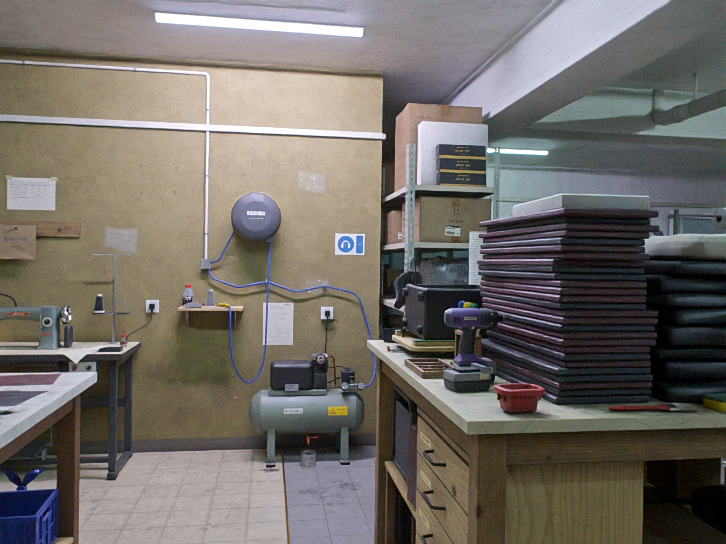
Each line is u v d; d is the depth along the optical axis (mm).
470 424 1389
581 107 4761
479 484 1436
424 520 1951
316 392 4131
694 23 2504
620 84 4729
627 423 1447
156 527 3074
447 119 4097
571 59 3043
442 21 3557
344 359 4470
